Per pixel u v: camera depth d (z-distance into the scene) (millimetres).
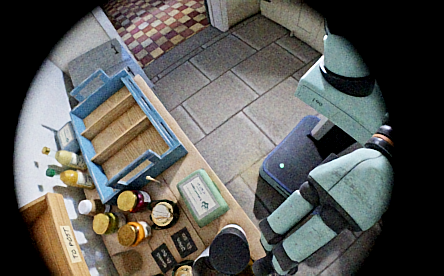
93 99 714
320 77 429
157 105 701
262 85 1526
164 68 1835
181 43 1912
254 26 1780
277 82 1505
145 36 2110
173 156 564
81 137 648
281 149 1061
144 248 541
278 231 164
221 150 1419
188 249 511
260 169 1164
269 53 1622
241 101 1518
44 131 647
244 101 1512
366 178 111
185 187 497
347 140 810
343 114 408
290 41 1622
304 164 1006
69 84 1200
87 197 642
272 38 1677
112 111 666
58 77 1072
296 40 1613
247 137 1407
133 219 578
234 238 290
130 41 2147
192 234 526
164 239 538
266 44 1665
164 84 1760
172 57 1865
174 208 544
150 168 534
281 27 1706
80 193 645
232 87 1580
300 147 1040
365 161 116
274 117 1411
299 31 1482
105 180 612
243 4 1648
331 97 407
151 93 728
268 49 1640
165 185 591
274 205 1216
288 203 162
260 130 1406
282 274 170
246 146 1387
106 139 687
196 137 1501
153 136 643
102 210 560
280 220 164
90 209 518
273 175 1025
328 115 454
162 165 566
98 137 700
